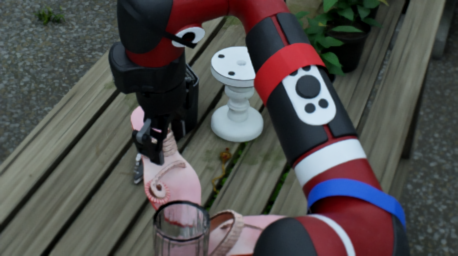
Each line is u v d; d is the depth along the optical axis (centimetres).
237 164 153.7
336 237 83.1
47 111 293.9
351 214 89.9
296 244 80.8
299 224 82.9
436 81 316.1
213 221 132.3
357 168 95.8
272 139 160.4
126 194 145.7
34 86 307.1
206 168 152.5
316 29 159.2
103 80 176.6
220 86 175.8
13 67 317.7
